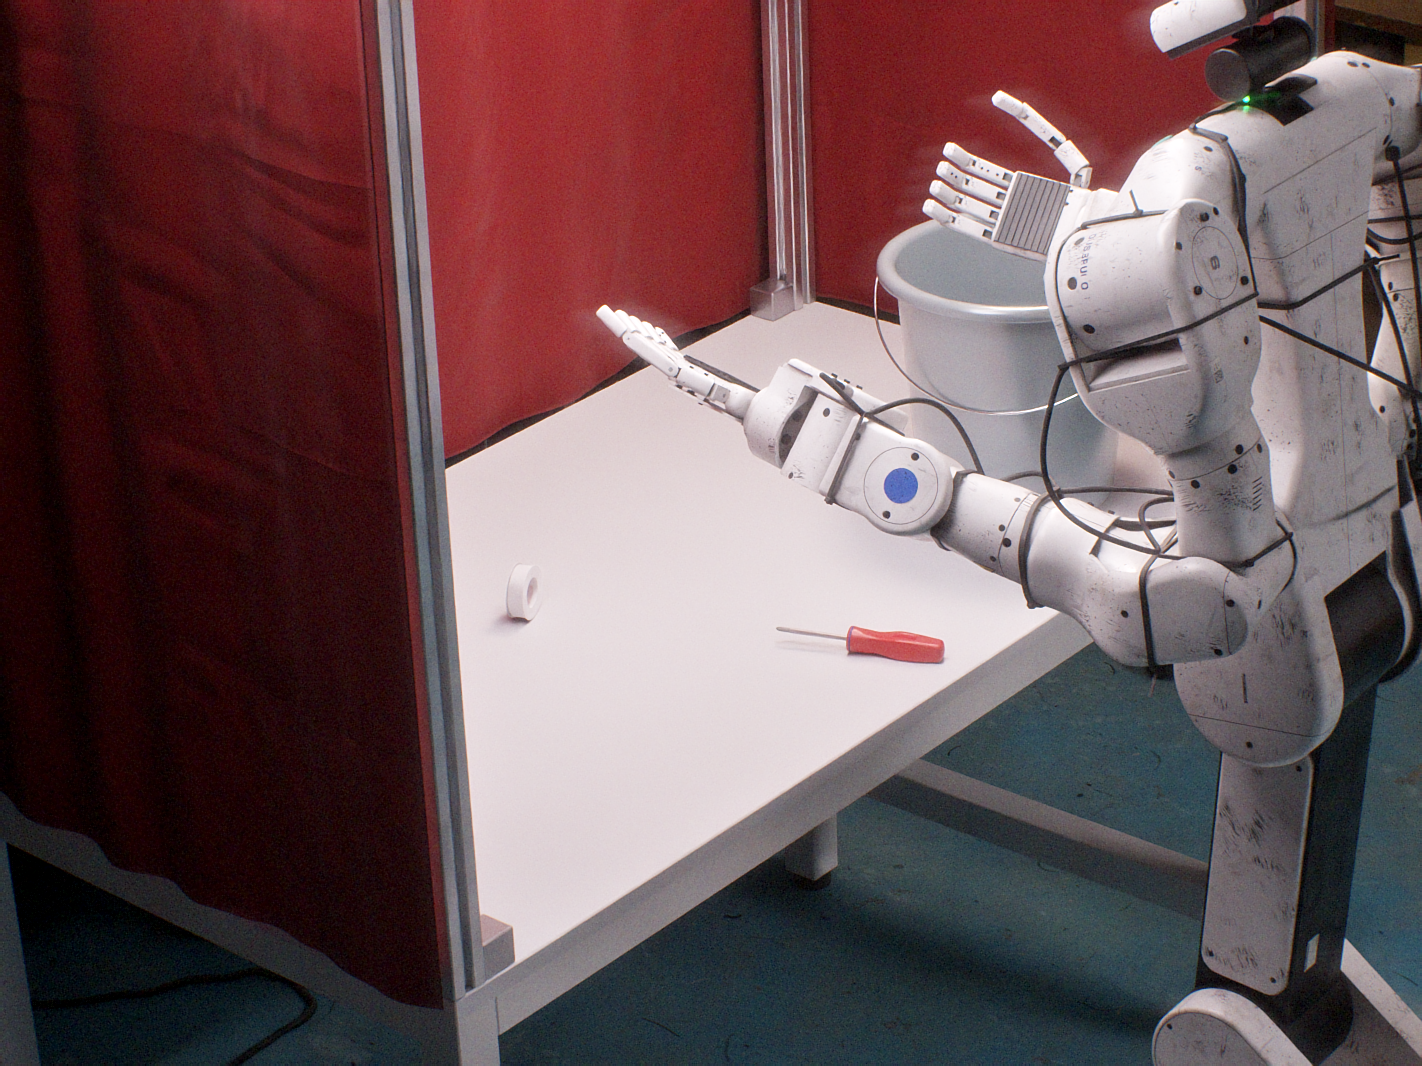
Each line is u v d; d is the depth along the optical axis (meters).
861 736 3.521
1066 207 3.600
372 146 2.819
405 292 2.856
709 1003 4.556
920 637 3.649
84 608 3.231
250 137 2.865
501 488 4.037
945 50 4.222
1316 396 3.135
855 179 4.396
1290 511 3.134
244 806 3.204
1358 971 3.491
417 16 3.884
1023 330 3.768
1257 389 3.151
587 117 4.144
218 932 3.344
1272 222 3.041
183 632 3.155
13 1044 3.696
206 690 3.169
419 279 2.865
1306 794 3.282
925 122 4.282
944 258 3.976
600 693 3.614
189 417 3.049
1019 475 3.190
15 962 3.670
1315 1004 3.441
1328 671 3.168
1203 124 3.047
